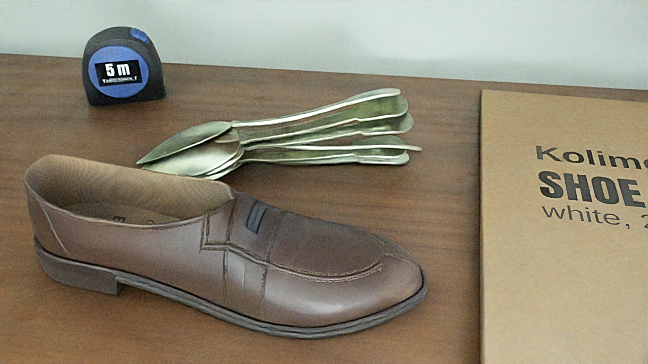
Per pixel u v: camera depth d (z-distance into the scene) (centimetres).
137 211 43.2
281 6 70.1
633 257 41.2
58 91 63.0
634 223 44.0
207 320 38.7
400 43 70.7
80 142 55.3
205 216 36.8
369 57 72.2
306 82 64.1
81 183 42.7
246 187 49.7
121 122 58.0
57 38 76.5
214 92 62.5
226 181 50.4
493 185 47.7
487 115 56.1
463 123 57.4
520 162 50.1
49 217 38.2
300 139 50.2
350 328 37.2
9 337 37.7
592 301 38.1
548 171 49.1
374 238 39.8
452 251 43.6
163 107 60.2
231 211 37.1
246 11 71.0
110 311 39.3
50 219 38.3
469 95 61.7
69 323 38.6
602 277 39.7
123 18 73.7
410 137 55.5
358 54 72.2
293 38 72.1
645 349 35.2
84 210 43.4
